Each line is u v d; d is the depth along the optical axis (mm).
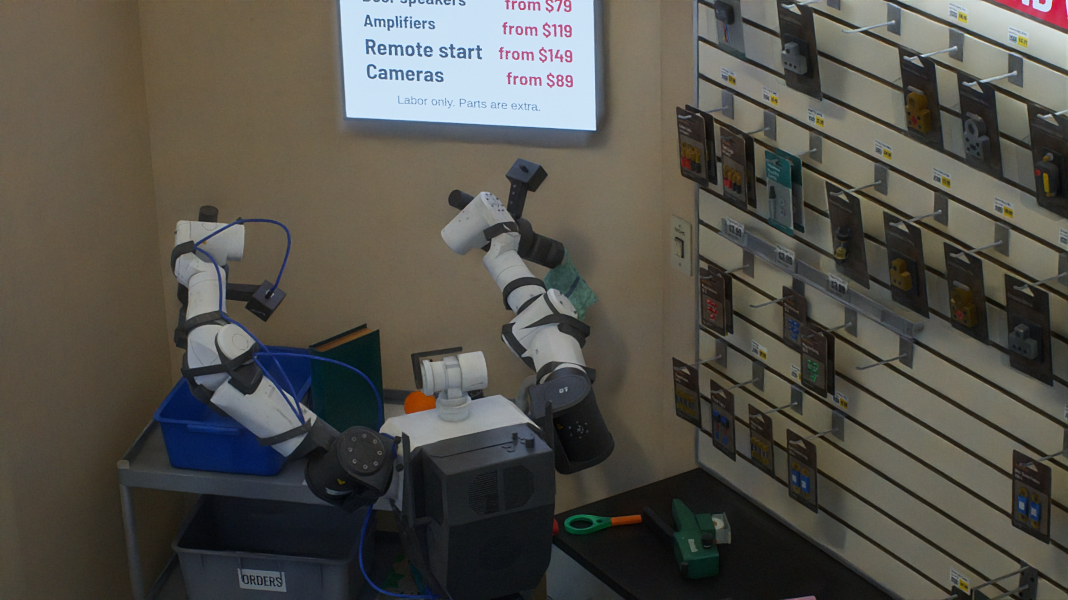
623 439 5489
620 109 5172
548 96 5131
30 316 5044
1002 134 4247
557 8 5048
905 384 4636
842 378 4809
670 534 5015
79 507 5331
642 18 5080
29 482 5117
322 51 5261
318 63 5274
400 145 5312
